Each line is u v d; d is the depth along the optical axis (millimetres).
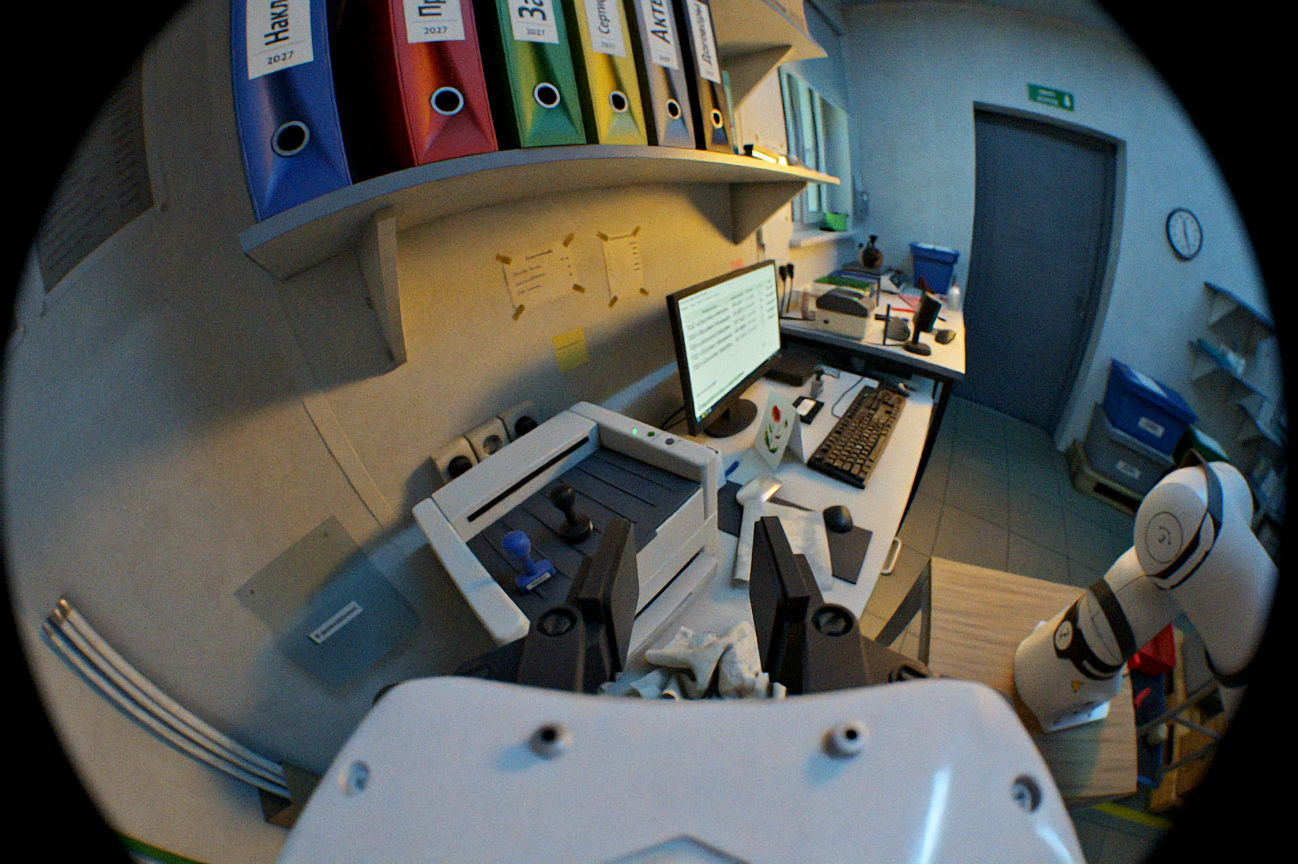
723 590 556
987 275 1558
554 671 62
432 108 174
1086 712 187
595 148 290
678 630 513
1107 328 940
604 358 782
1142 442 801
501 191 368
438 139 192
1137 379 767
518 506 532
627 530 109
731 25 422
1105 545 909
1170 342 572
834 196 1682
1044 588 371
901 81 1080
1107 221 696
